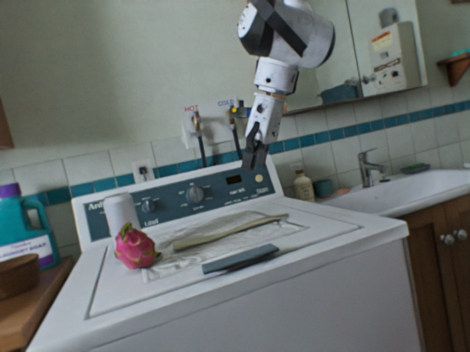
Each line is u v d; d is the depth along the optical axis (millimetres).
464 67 1592
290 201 1083
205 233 871
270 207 1027
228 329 550
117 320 497
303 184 1316
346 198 1367
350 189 1461
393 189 1439
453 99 1696
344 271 619
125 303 540
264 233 757
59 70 1136
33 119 1116
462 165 1724
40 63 1118
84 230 997
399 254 658
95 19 1167
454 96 1695
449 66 1661
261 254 587
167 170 1253
